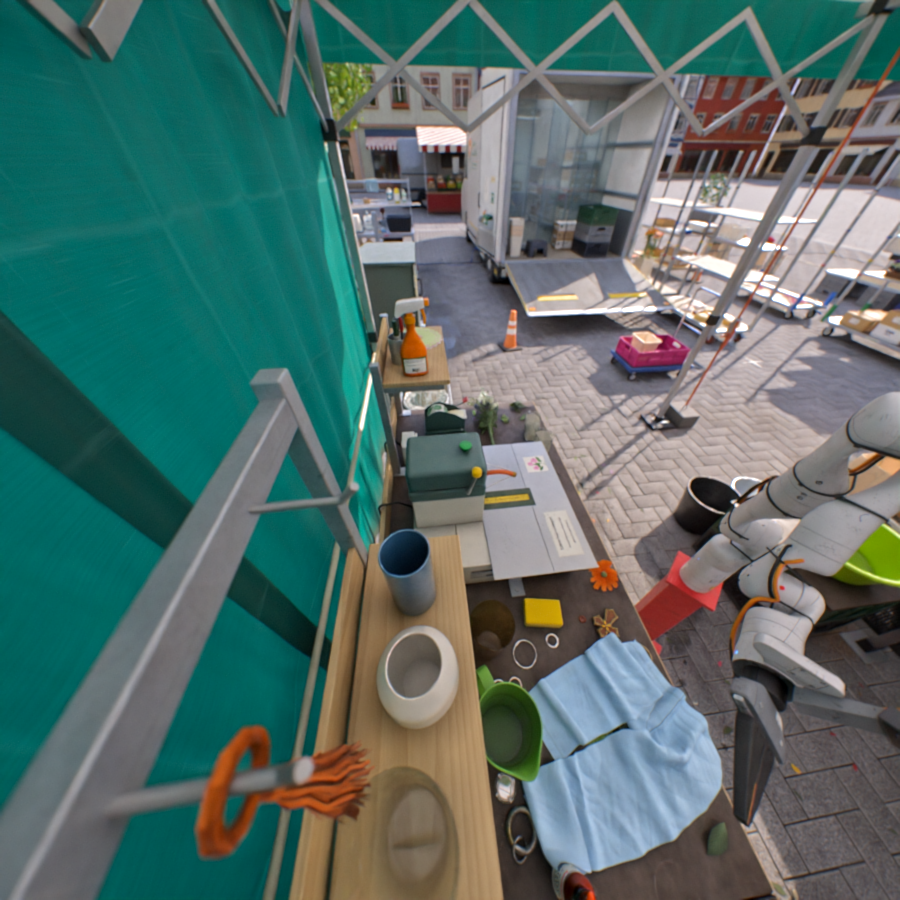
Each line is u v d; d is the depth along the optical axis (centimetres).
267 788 14.0
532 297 431.7
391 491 114.9
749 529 76.7
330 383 129.5
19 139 33.4
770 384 343.5
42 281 35.4
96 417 39.9
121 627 16.6
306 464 39.3
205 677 51.0
